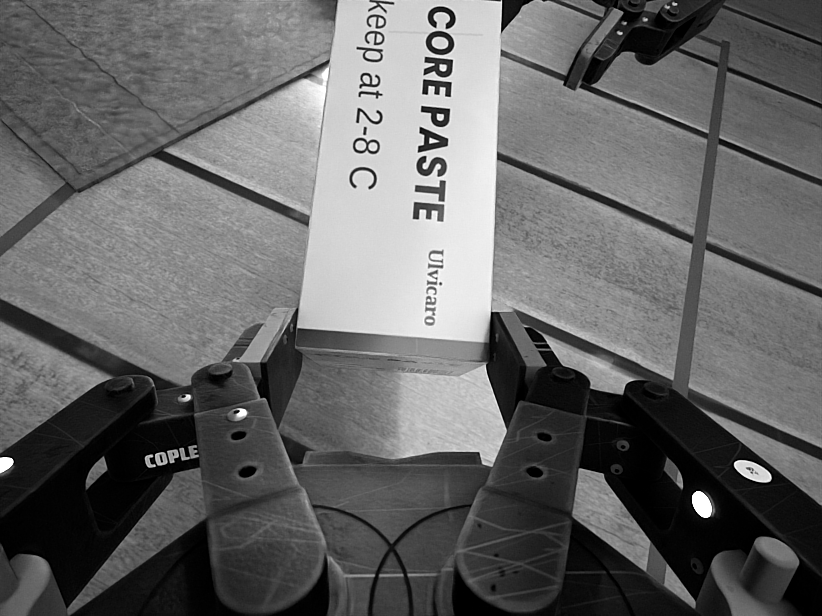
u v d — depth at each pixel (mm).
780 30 657
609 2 249
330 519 66
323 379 305
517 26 555
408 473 75
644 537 288
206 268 332
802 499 71
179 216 350
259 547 51
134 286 317
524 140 455
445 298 142
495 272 370
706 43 606
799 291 412
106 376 285
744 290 402
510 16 238
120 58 417
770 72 595
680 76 556
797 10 699
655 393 95
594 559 61
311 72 455
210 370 98
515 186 421
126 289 315
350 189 148
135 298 313
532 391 97
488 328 141
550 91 501
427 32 163
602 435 98
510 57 521
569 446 73
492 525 55
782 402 352
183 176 369
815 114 562
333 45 159
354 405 300
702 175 471
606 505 294
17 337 288
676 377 348
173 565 58
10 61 395
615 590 57
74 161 355
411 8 164
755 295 401
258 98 423
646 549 284
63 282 310
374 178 149
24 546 67
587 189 434
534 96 492
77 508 76
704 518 77
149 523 251
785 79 592
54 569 72
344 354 143
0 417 265
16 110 370
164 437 94
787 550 62
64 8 439
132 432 91
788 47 636
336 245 144
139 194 354
